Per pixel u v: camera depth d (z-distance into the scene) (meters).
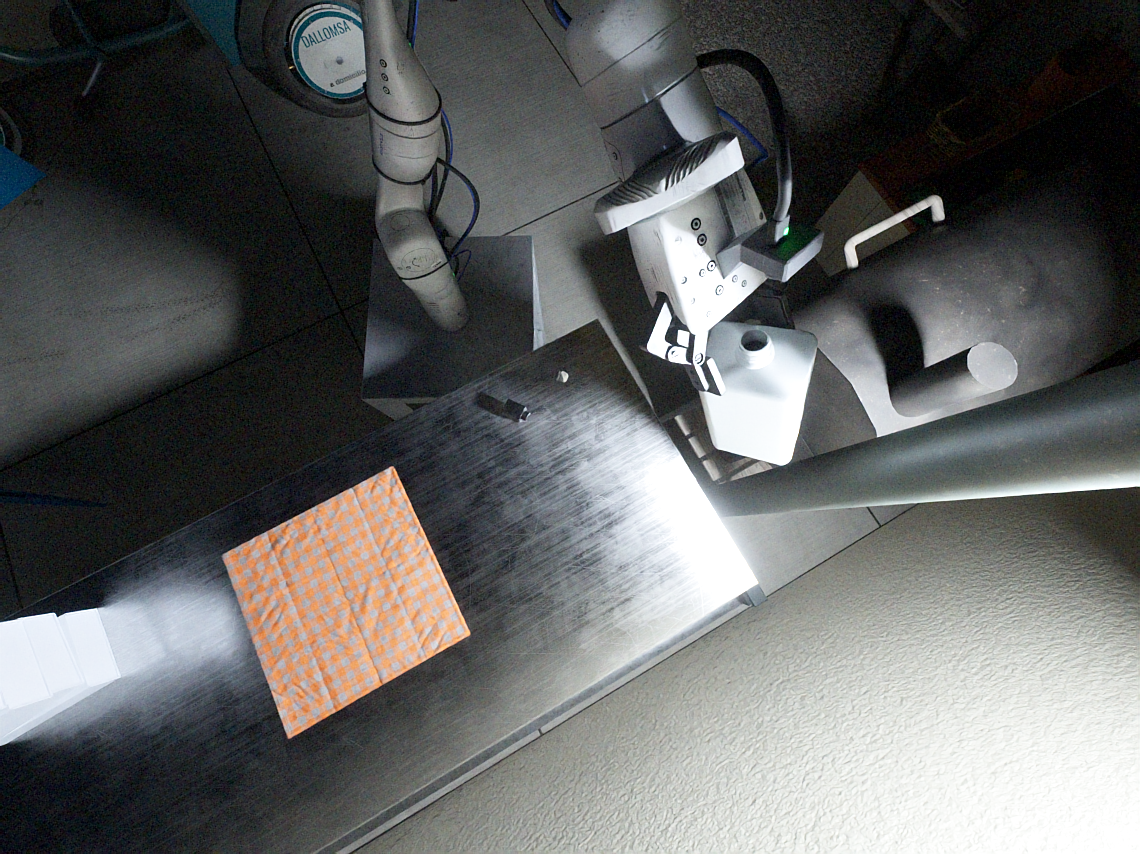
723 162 0.252
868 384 0.675
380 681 0.724
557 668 0.731
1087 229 0.740
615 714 1.351
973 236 0.773
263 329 1.804
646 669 1.535
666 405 1.744
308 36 1.686
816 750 0.792
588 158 1.995
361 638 0.738
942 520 1.420
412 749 0.704
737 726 0.978
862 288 0.759
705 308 0.348
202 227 1.905
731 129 2.043
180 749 0.702
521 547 0.773
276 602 0.750
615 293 1.849
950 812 0.574
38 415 1.719
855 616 1.150
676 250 0.321
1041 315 0.710
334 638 0.738
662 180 0.265
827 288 0.801
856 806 0.650
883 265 0.787
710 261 0.333
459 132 2.021
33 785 0.690
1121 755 0.532
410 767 0.698
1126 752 0.532
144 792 0.689
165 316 1.813
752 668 1.178
